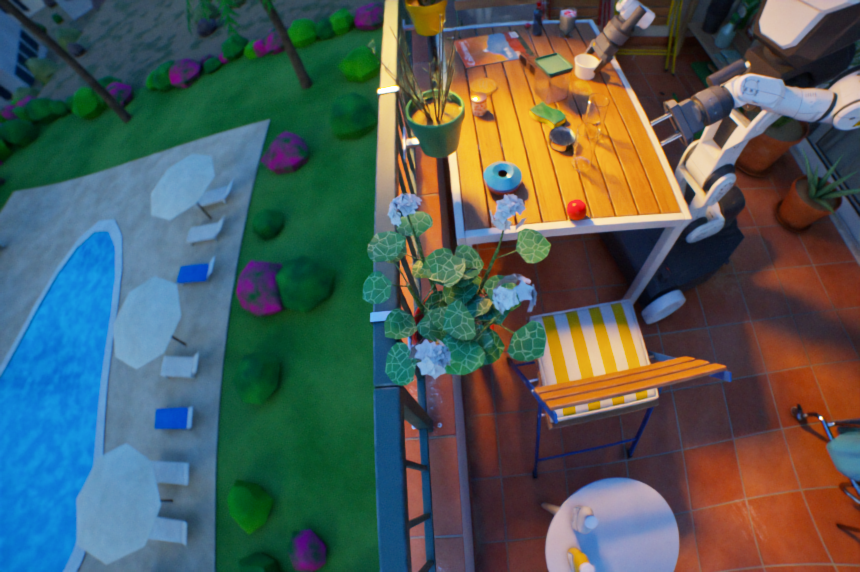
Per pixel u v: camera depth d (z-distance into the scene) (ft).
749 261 5.863
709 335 5.501
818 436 4.677
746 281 5.738
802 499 4.409
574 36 4.947
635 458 4.996
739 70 2.727
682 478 4.781
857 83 2.519
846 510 4.303
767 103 2.655
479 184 4.032
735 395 5.093
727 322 5.529
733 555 4.279
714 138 3.955
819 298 5.448
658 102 7.466
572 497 3.625
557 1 6.909
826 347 5.135
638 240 5.548
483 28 5.194
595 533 3.454
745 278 5.759
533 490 5.016
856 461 3.795
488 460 5.243
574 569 3.090
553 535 3.504
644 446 5.035
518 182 3.815
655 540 3.335
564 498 4.922
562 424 3.918
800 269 5.684
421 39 5.765
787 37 2.588
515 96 4.510
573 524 3.403
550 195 3.890
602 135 4.141
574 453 4.727
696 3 6.896
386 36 3.467
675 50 7.302
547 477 5.060
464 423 5.220
